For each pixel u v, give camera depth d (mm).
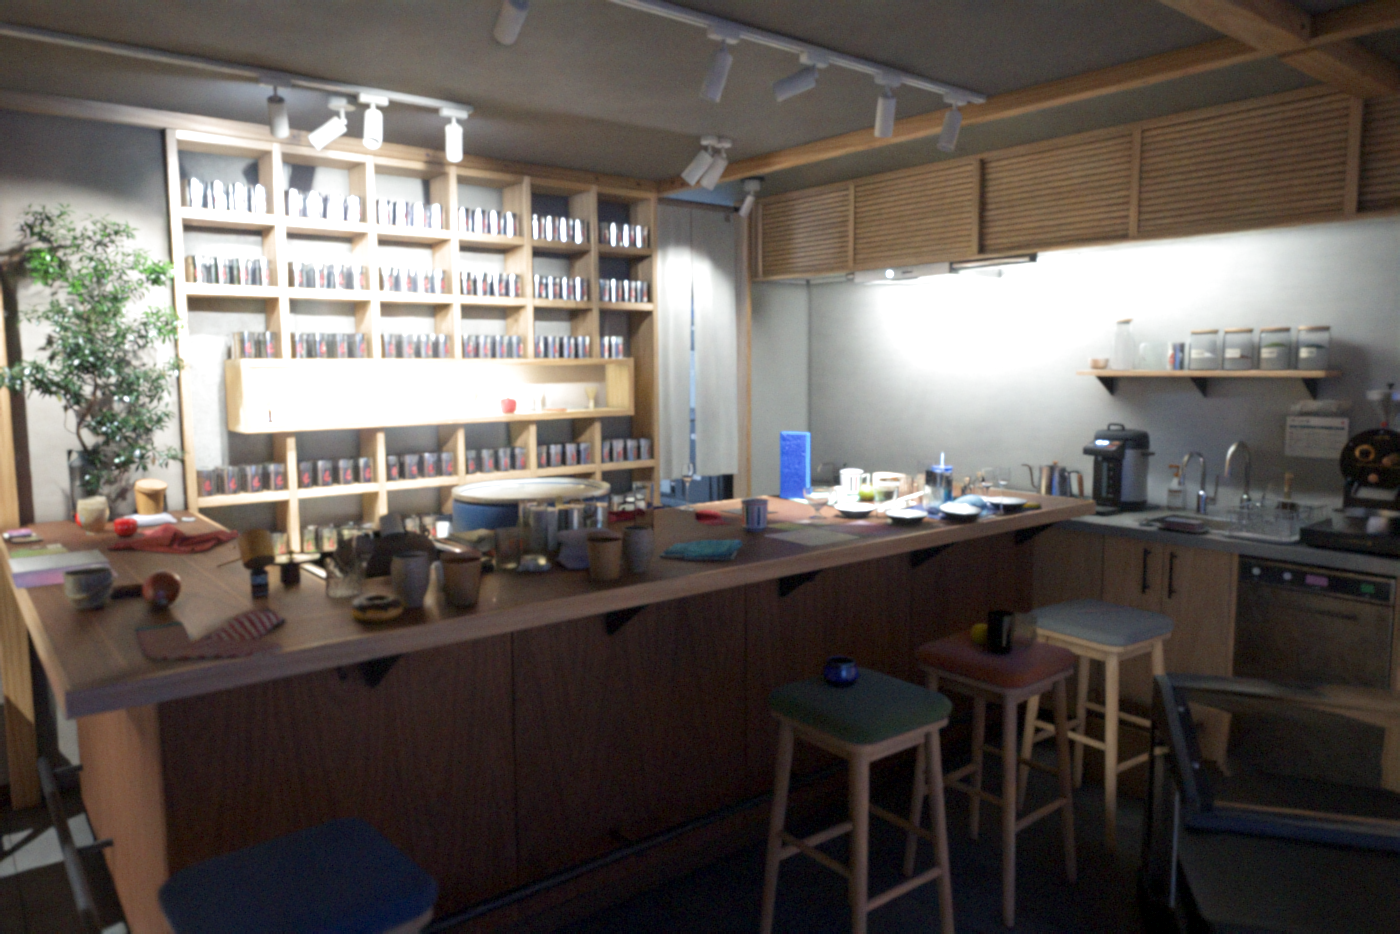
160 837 1910
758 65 2851
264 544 2181
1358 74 2727
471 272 4107
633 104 3272
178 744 1874
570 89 3089
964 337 4724
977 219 4106
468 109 3267
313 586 2263
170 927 1446
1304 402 3574
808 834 2982
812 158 3877
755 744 2876
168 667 1662
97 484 3146
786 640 2927
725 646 2770
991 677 2477
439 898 2254
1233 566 3278
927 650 2644
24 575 2397
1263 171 3234
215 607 2073
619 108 3323
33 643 3235
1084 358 4243
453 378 4236
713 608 2730
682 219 4935
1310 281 3535
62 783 3318
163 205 3380
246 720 1951
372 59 2773
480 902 2163
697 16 2410
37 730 3260
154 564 2526
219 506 3721
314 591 2213
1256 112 3238
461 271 4086
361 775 2112
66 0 2312
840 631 3081
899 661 3285
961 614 3493
